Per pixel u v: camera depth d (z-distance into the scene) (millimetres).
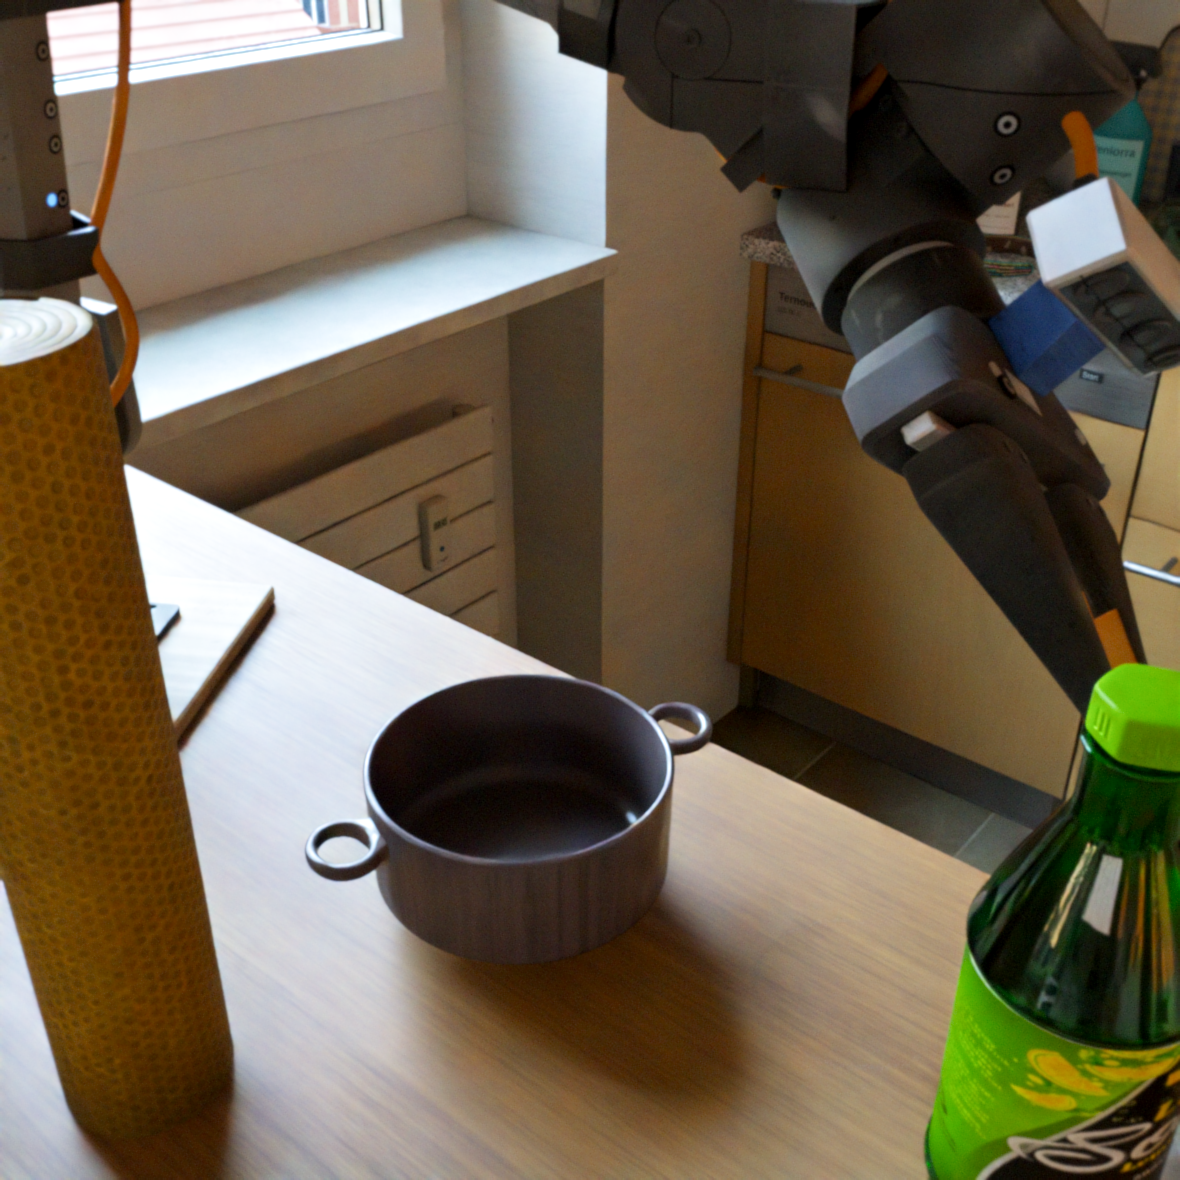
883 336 437
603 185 1762
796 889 589
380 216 1815
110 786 408
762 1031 522
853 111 461
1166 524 1818
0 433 346
